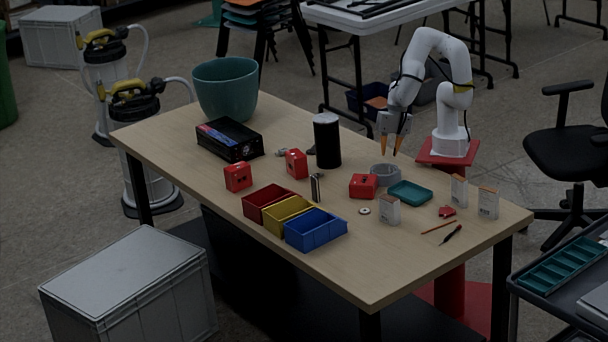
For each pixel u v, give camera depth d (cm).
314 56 678.0
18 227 475.2
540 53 645.8
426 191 315.8
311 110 584.4
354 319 342.2
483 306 375.2
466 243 285.1
